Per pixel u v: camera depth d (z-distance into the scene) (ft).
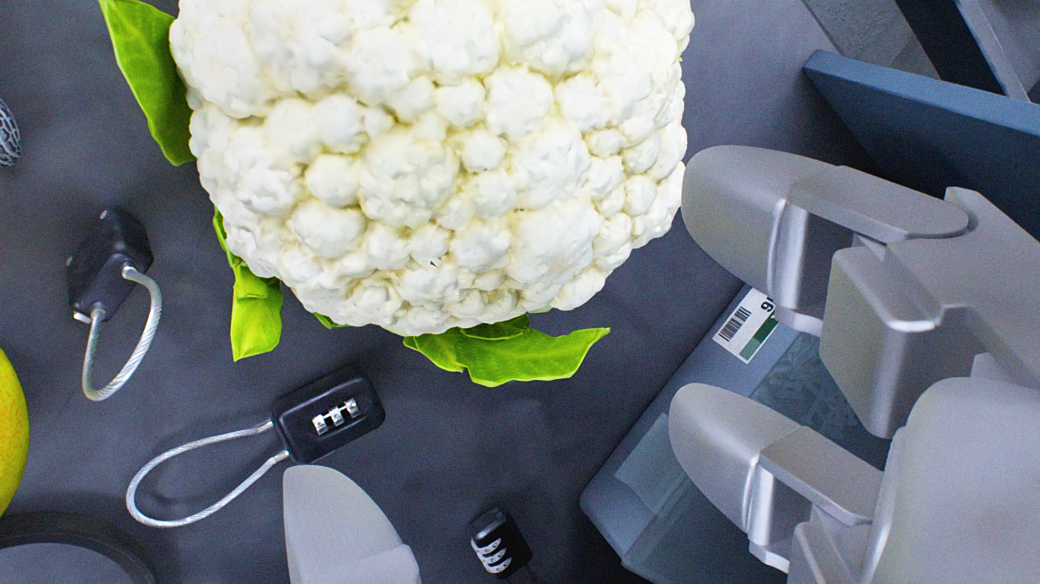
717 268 1.627
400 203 0.918
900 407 0.451
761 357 1.550
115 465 1.303
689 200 0.611
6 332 1.181
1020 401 0.349
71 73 1.105
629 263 1.543
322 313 1.032
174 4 1.123
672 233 1.558
